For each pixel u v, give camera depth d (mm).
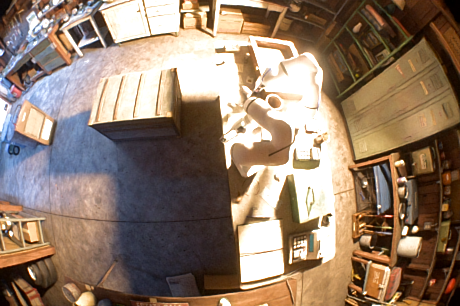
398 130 1147
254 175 959
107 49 1824
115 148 1559
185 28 2062
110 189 1457
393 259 912
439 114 535
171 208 1527
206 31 2114
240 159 515
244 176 947
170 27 1780
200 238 1501
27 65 1223
